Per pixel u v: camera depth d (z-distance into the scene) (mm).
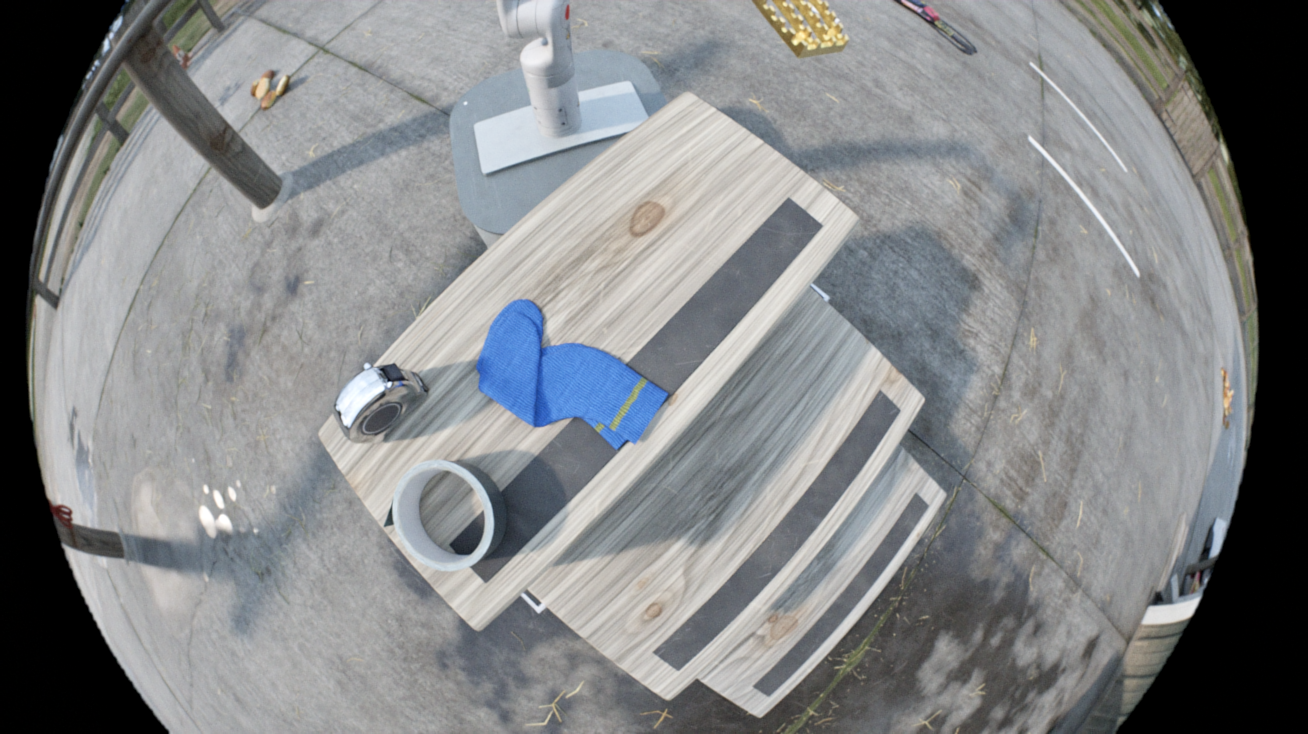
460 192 817
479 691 804
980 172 1242
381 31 1417
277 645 773
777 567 549
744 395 616
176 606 724
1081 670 685
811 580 722
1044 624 800
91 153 1013
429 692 791
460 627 854
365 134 1234
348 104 1284
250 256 1111
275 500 908
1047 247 1172
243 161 935
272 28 1567
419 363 418
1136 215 1302
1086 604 792
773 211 469
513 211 804
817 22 214
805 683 820
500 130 848
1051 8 2105
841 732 765
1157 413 987
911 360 1046
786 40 216
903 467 779
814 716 788
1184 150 1712
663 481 584
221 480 905
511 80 905
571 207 466
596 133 845
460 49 1344
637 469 396
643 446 401
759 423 606
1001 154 1281
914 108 1307
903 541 736
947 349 1056
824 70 1332
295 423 972
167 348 1013
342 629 822
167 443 915
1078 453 963
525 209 805
